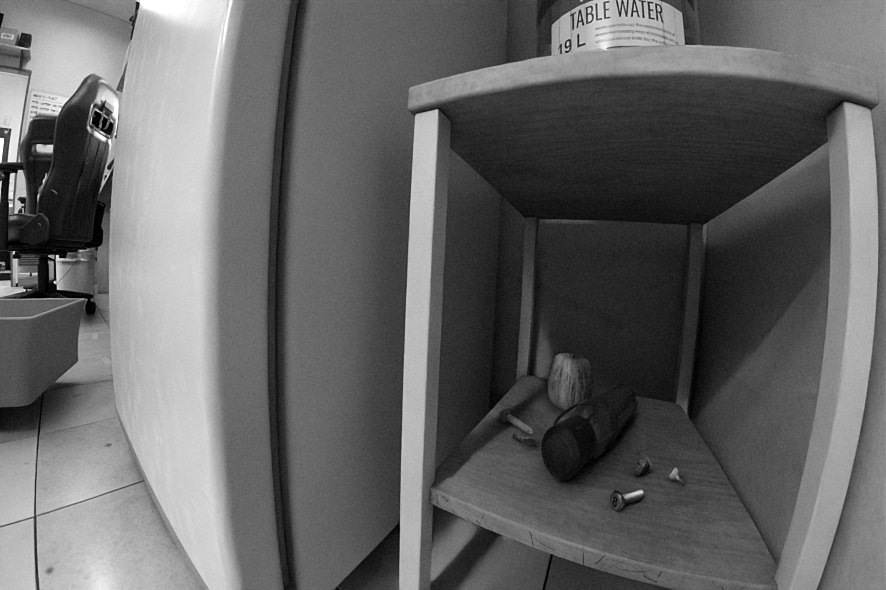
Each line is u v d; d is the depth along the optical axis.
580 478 0.298
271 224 0.211
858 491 0.115
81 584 0.189
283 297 0.220
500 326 0.732
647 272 0.578
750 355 0.322
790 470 0.206
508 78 0.207
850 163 0.109
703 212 0.414
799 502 0.141
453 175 0.442
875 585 0.077
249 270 0.188
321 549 0.256
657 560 0.191
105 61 2.586
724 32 0.375
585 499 0.265
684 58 0.153
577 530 0.228
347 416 0.282
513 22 0.684
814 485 0.129
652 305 0.575
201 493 0.185
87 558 0.220
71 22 2.032
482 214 0.557
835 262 0.129
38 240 0.861
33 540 0.187
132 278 0.281
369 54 0.268
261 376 0.201
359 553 0.305
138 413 0.295
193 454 0.187
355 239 0.276
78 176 1.045
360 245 0.283
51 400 0.468
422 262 0.253
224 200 0.168
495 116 0.248
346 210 0.263
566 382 0.454
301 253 0.225
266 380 0.206
